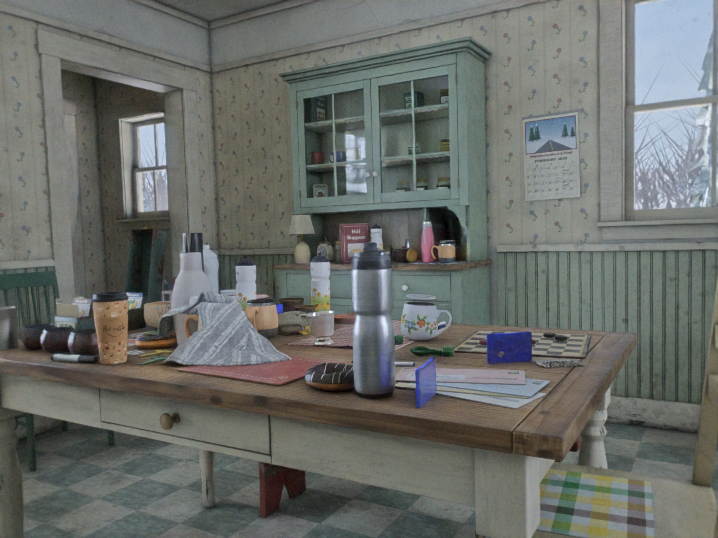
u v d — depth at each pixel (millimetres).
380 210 3575
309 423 1101
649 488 1329
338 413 1004
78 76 4939
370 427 975
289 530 2128
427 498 2348
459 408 972
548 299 3311
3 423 1626
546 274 3300
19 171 3204
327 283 1968
